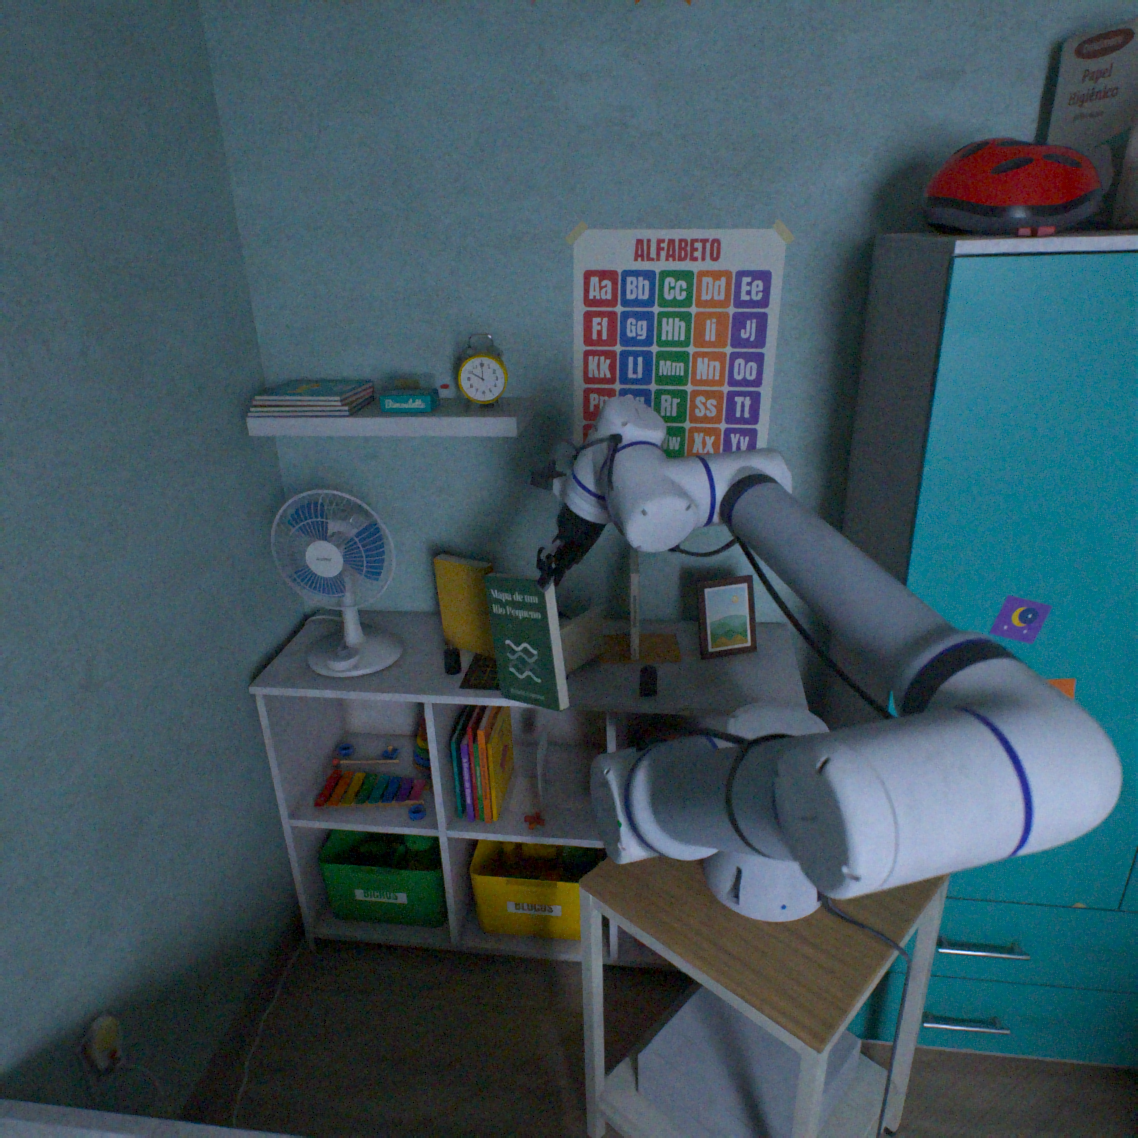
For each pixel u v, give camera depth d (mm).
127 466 1399
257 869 1874
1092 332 1110
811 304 1634
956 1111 1629
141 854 1462
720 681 1677
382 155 1632
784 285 1627
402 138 1615
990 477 1204
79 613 1296
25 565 1186
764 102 1508
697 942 1215
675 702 1609
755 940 1215
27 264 1176
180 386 1541
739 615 1761
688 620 1947
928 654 730
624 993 1902
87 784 1323
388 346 1783
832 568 880
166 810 1531
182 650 1568
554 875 2107
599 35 1502
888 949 1193
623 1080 1554
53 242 1223
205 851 1663
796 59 1475
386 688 1693
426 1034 1820
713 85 1508
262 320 1799
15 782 1178
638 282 1661
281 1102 1688
